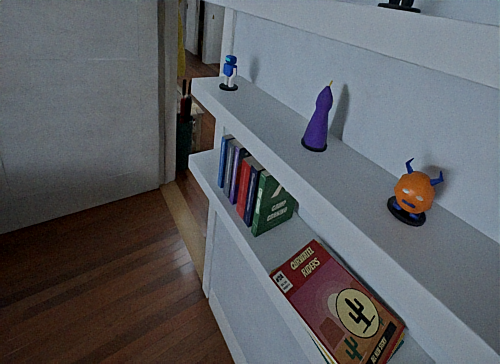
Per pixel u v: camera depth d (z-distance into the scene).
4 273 1.348
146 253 1.565
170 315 1.299
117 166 1.784
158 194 2.000
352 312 0.493
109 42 1.476
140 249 1.582
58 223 1.649
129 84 1.626
